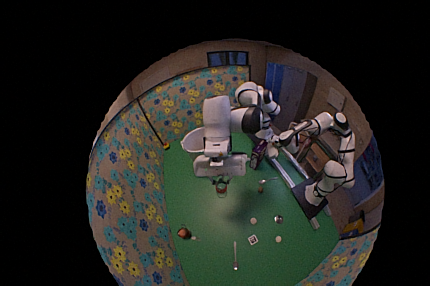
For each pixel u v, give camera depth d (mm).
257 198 762
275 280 502
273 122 2421
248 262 573
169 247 552
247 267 558
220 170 363
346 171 348
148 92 447
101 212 142
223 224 688
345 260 289
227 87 821
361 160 2080
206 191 801
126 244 235
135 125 486
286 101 1642
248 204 745
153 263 340
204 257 591
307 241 599
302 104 1429
